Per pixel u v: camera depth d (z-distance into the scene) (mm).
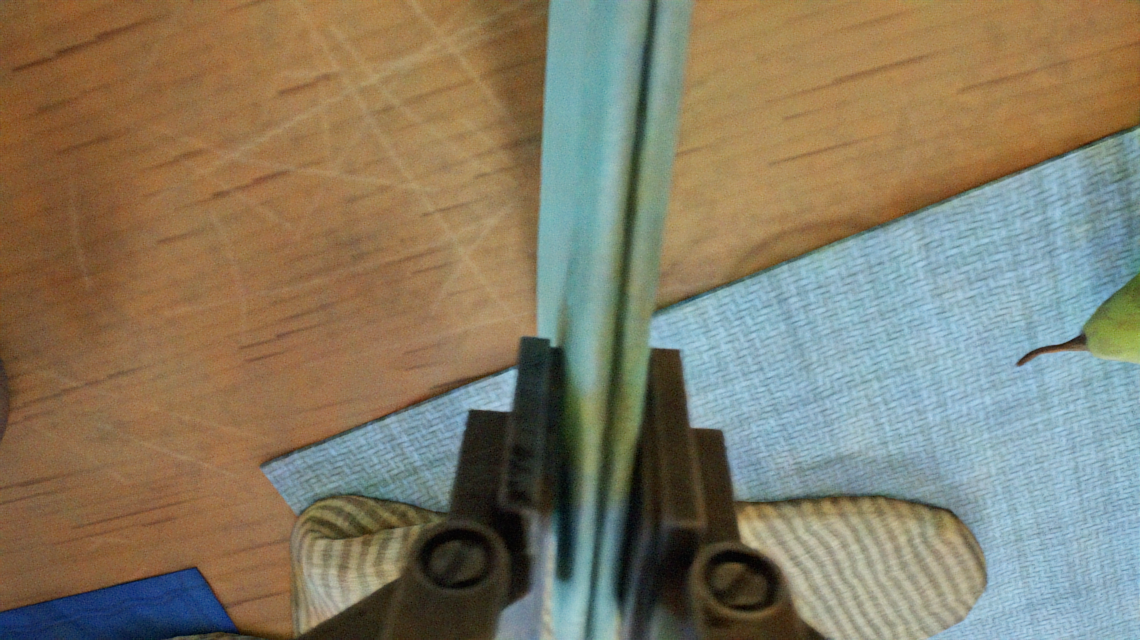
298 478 236
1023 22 184
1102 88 192
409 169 195
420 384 224
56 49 180
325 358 219
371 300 212
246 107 187
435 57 183
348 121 190
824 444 236
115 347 216
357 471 235
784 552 248
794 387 226
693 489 113
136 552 249
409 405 227
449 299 212
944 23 183
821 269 209
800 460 238
